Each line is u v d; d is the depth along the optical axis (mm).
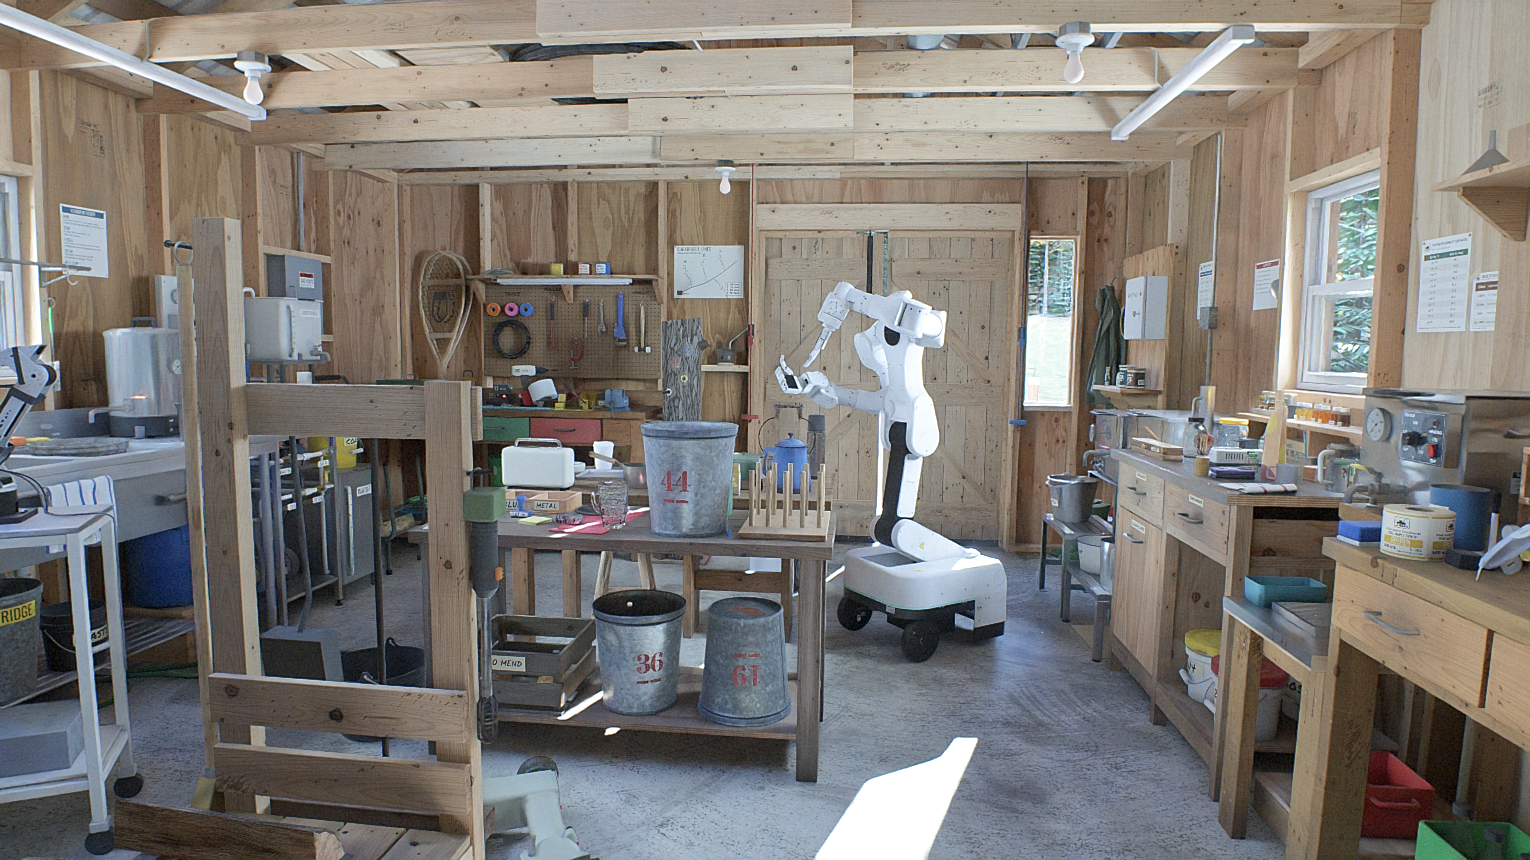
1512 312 2020
